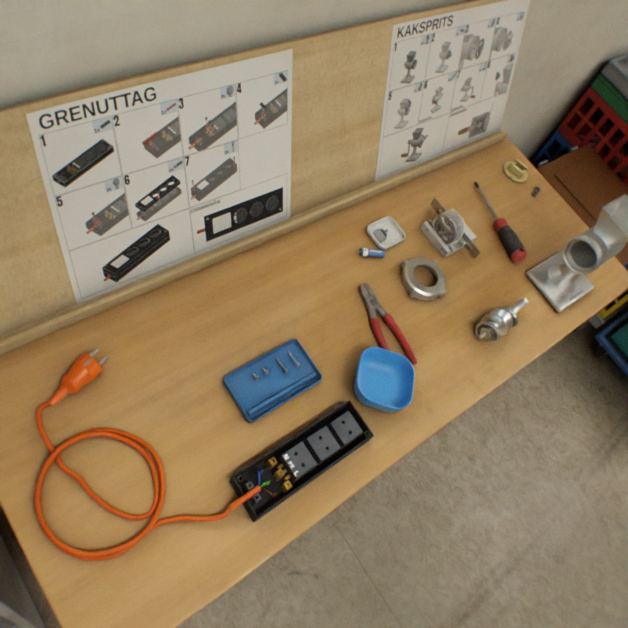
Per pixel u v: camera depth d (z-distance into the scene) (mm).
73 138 801
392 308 1129
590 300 1289
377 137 1195
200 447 900
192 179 959
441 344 1120
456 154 1362
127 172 879
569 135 2121
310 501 907
